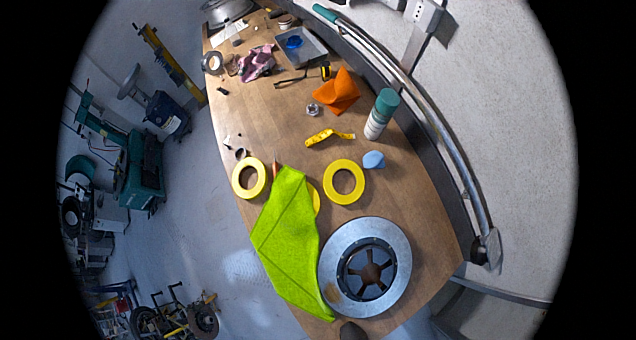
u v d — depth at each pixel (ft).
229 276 4.165
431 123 1.158
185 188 4.883
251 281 4.136
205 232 4.502
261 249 1.594
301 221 1.572
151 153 4.255
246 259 4.300
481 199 1.050
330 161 1.800
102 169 2.779
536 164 0.339
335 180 1.751
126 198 2.944
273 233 1.633
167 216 4.647
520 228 0.547
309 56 2.194
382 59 1.298
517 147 0.510
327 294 1.389
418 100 1.180
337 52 2.181
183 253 4.314
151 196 4.075
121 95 1.807
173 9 1.916
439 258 1.476
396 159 1.779
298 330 3.722
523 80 0.269
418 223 1.598
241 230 4.507
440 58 0.898
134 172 3.257
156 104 3.333
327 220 1.659
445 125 1.235
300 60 2.179
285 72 2.140
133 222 4.584
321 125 1.905
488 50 0.442
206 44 2.621
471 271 1.356
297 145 1.858
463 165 1.006
